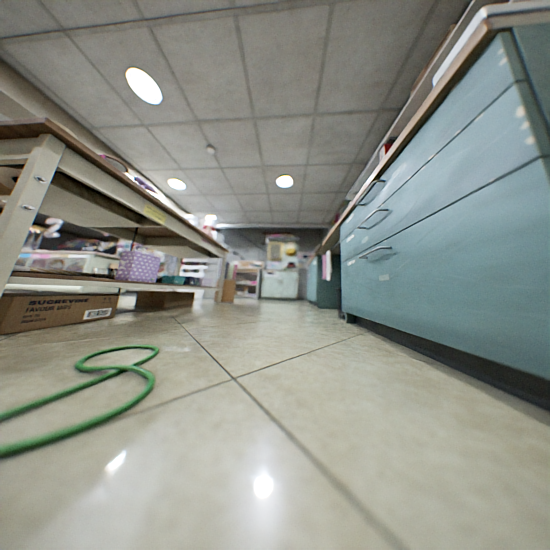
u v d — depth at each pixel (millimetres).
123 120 1618
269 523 113
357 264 782
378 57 1118
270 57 1140
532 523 119
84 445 163
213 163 2121
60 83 1339
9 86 1245
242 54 1129
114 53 1152
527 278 226
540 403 250
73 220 967
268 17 975
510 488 141
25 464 144
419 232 419
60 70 1257
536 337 215
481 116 293
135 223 974
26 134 513
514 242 241
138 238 1447
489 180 276
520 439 191
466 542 108
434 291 367
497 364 303
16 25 1046
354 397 257
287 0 915
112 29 1043
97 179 642
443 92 362
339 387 283
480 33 284
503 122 262
